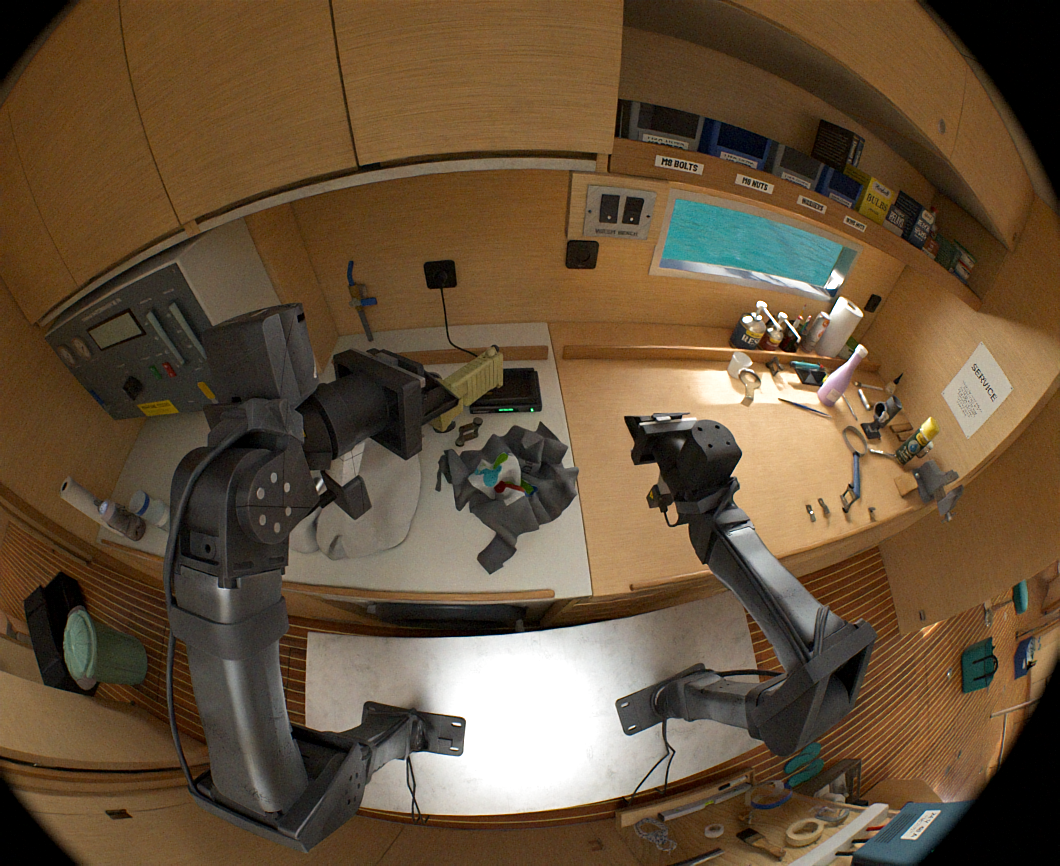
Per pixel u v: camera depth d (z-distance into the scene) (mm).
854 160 378
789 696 168
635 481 708
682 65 419
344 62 229
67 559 1267
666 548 617
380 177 374
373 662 539
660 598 825
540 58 245
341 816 141
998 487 444
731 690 292
